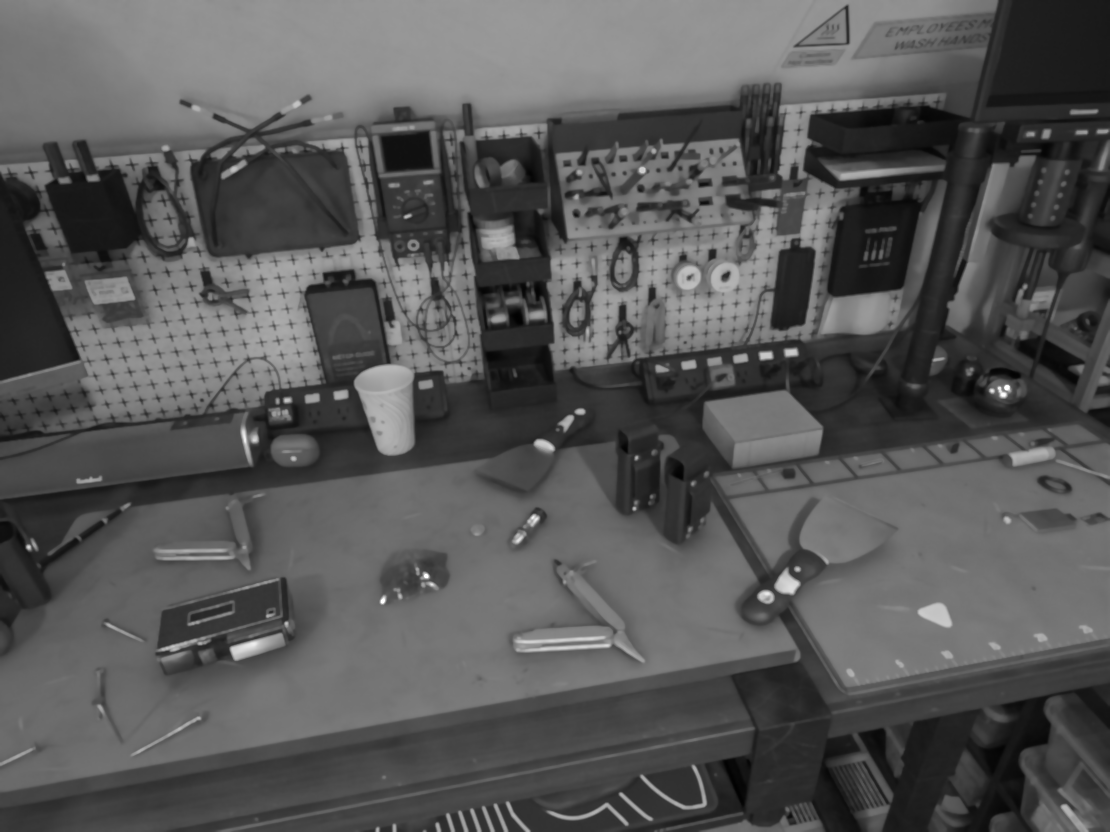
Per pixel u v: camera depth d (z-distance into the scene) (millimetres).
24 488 969
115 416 1165
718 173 1058
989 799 1450
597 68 992
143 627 774
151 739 658
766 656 708
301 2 812
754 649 716
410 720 663
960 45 1064
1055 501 887
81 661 738
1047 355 1231
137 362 1127
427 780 616
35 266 751
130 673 723
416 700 682
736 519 883
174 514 938
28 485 969
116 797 614
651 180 1045
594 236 1026
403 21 861
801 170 1161
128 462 980
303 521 915
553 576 814
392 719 665
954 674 681
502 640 739
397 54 910
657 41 960
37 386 816
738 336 1296
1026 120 849
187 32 827
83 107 914
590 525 885
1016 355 1280
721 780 725
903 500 900
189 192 1018
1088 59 813
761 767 668
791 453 982
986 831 1515
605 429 1072
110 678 718
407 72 943
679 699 673
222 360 1149
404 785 613
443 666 714
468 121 1014
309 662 725
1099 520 848
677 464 825
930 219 1271
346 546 871
